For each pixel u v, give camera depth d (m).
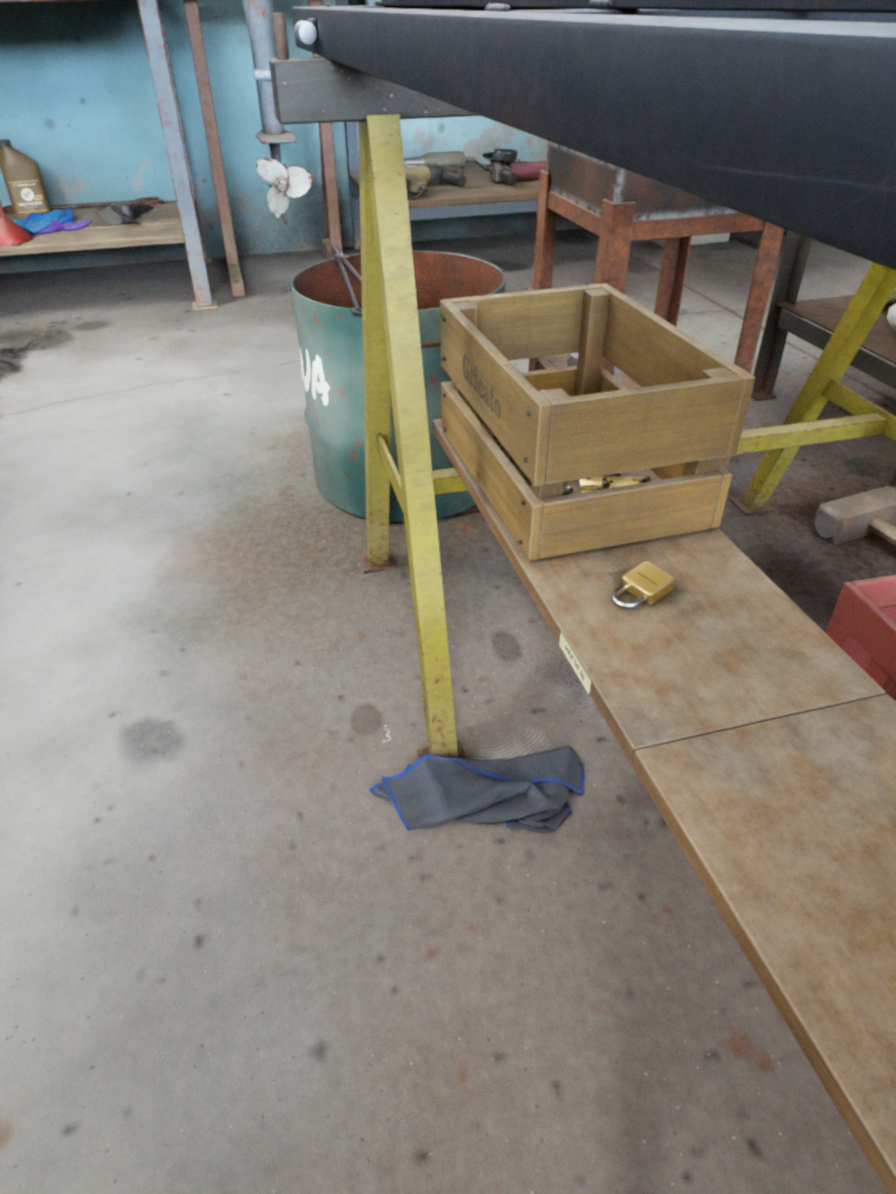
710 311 2.478
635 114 0.233
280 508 1.548
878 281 1.120
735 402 0.790
